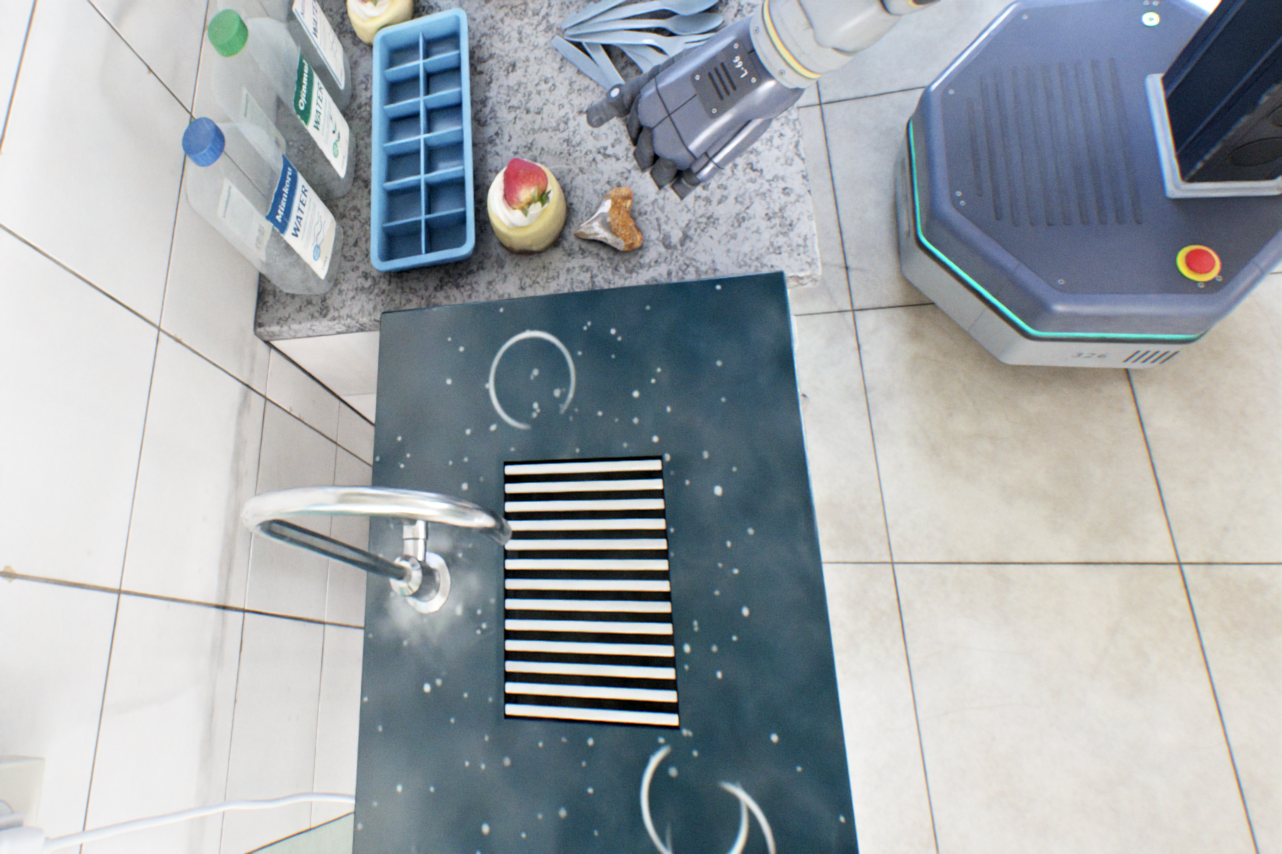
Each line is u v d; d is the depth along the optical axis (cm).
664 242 75.4
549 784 56.5
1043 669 121.6
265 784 83.1
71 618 58.9
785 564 56.1
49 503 57.6
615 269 76.1
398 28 90.5
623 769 55.3
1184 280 110.7
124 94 69.2
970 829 118.4
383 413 70.2
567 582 60.6
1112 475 126.5
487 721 59.2
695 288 64.6
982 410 135.3
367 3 91.2
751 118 54.2
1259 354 125.3
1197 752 113.0
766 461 58.7
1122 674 118.4
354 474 111.5
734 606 56.3
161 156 73.7
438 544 64.8
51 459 58.1
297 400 96.4
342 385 103.8
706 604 56.9
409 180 84.0
